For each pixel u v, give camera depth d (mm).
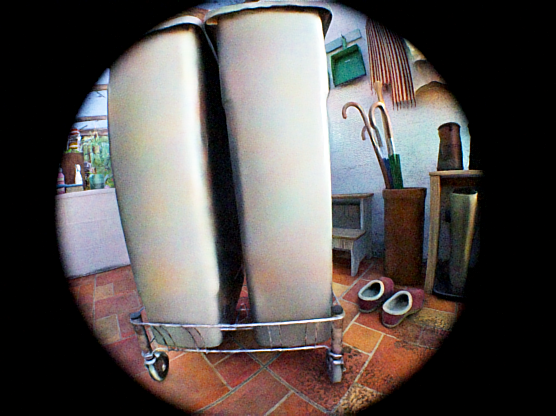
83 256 1200
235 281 629
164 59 342
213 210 453
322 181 379
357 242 1002
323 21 369
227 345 594
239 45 337
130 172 378
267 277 409
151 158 371
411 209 775
